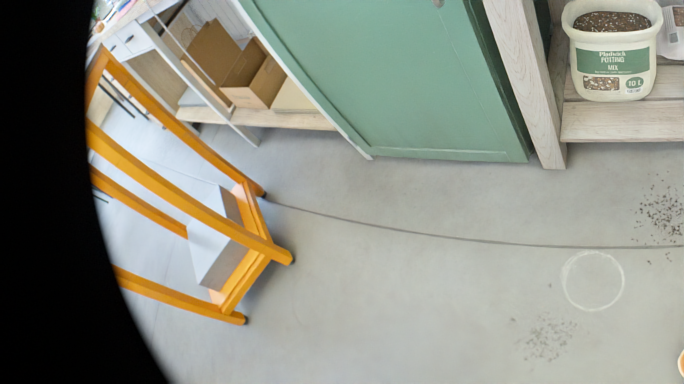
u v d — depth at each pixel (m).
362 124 0.926
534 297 0.883
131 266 0.698
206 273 0.606
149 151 1.184
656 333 0.810
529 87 0.793
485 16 0.685
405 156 1.056
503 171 1.116
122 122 1.391
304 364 0.687
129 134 1.292
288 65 0.702
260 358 0.659
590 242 0.973
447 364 0.758
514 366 0.765
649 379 0.735
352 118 0.902
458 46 0.664
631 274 0.913
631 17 0.934
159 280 0.713
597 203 1.042
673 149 1.134
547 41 1.326
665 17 1.166
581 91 1.031
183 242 0.863
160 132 1.283
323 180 1.100
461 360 0.768
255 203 0.901
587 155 1.138
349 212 1.028
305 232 0.972
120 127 1.353
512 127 0.888
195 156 1.164
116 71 0.385
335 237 0.970
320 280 0.873
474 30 0.636
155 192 0.405
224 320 0.628
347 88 0.787
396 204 1.050
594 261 0.940
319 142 1.203
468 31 0.633
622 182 1.078
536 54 0.725
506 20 0.639
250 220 0.833
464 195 1.069
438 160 1.146
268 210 1.012
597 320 0.841
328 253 0.933
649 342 0.797
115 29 0.491
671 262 0.925
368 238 0.976
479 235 0.992
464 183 1.094
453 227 1.007
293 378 0.648
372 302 0.850
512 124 0.883
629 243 0.966
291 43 0.650
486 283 0.906
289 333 0.742
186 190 1.034
